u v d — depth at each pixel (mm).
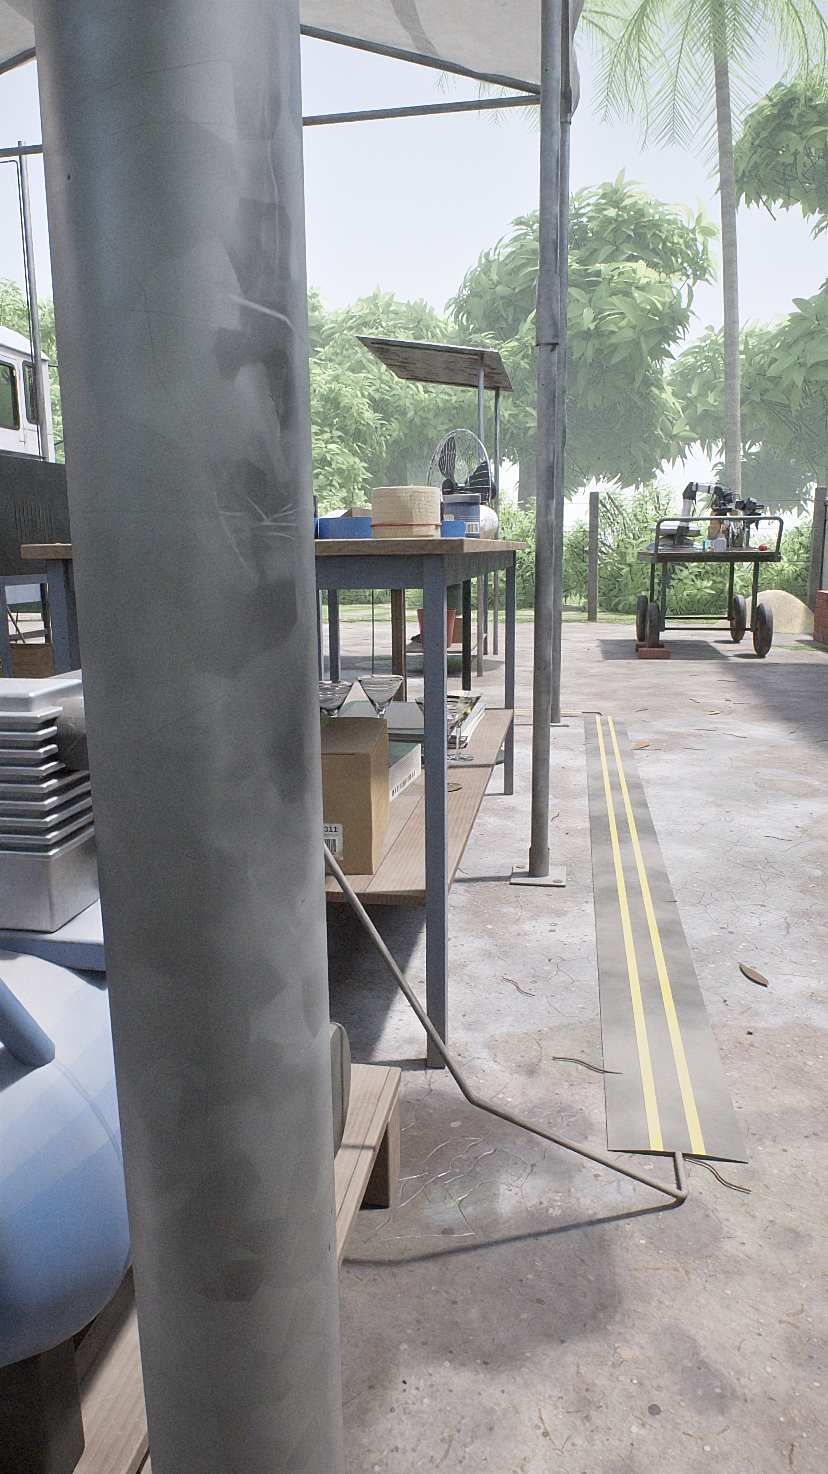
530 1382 887
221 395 141
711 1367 900
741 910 2041
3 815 639
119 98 131
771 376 18629
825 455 20489
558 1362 909
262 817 156
